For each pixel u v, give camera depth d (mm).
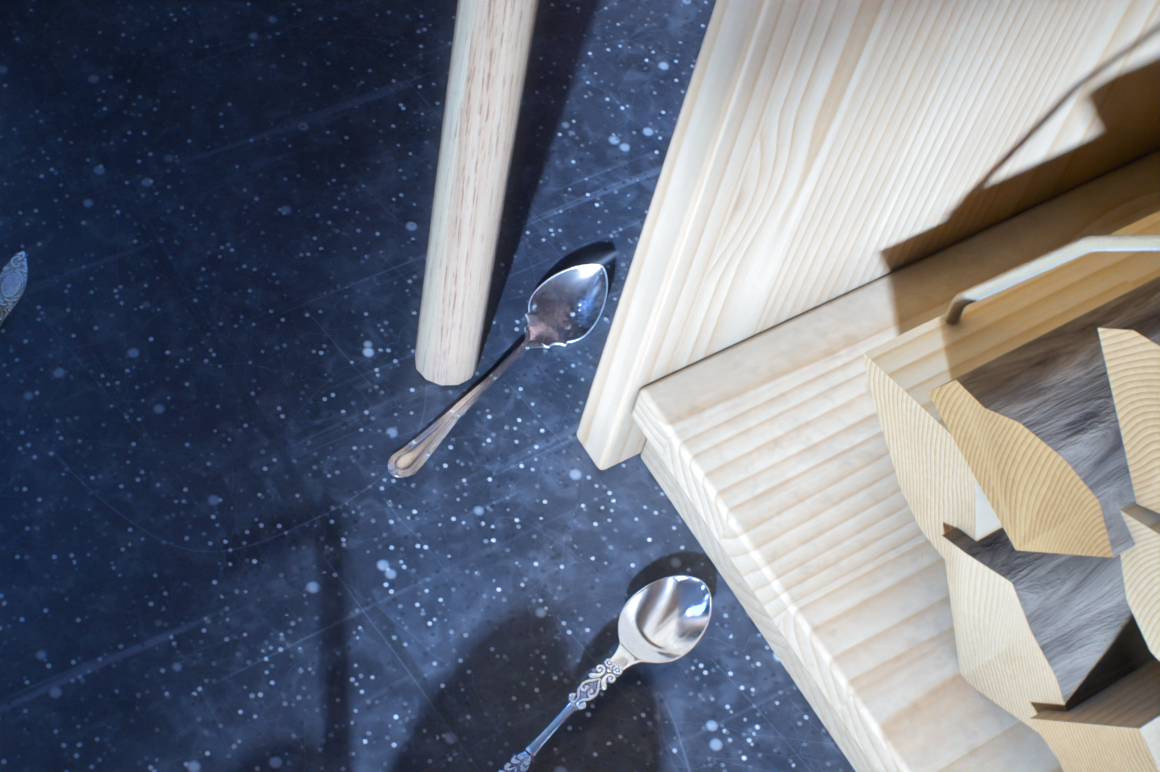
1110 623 814
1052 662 802
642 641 919
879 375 844
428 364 961
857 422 911
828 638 857
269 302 977
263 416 947
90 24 1042
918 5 761
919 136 854
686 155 783
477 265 913
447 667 901
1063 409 759
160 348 956
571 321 997
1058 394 766
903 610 869
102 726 863
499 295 999
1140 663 820
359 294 987
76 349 949
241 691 880
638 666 915
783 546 875
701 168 778
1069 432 754
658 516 954
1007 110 882
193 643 888
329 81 1047
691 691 913
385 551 924
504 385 975
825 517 885
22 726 857
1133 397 720
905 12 760
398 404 961
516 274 1007
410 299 990
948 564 837
